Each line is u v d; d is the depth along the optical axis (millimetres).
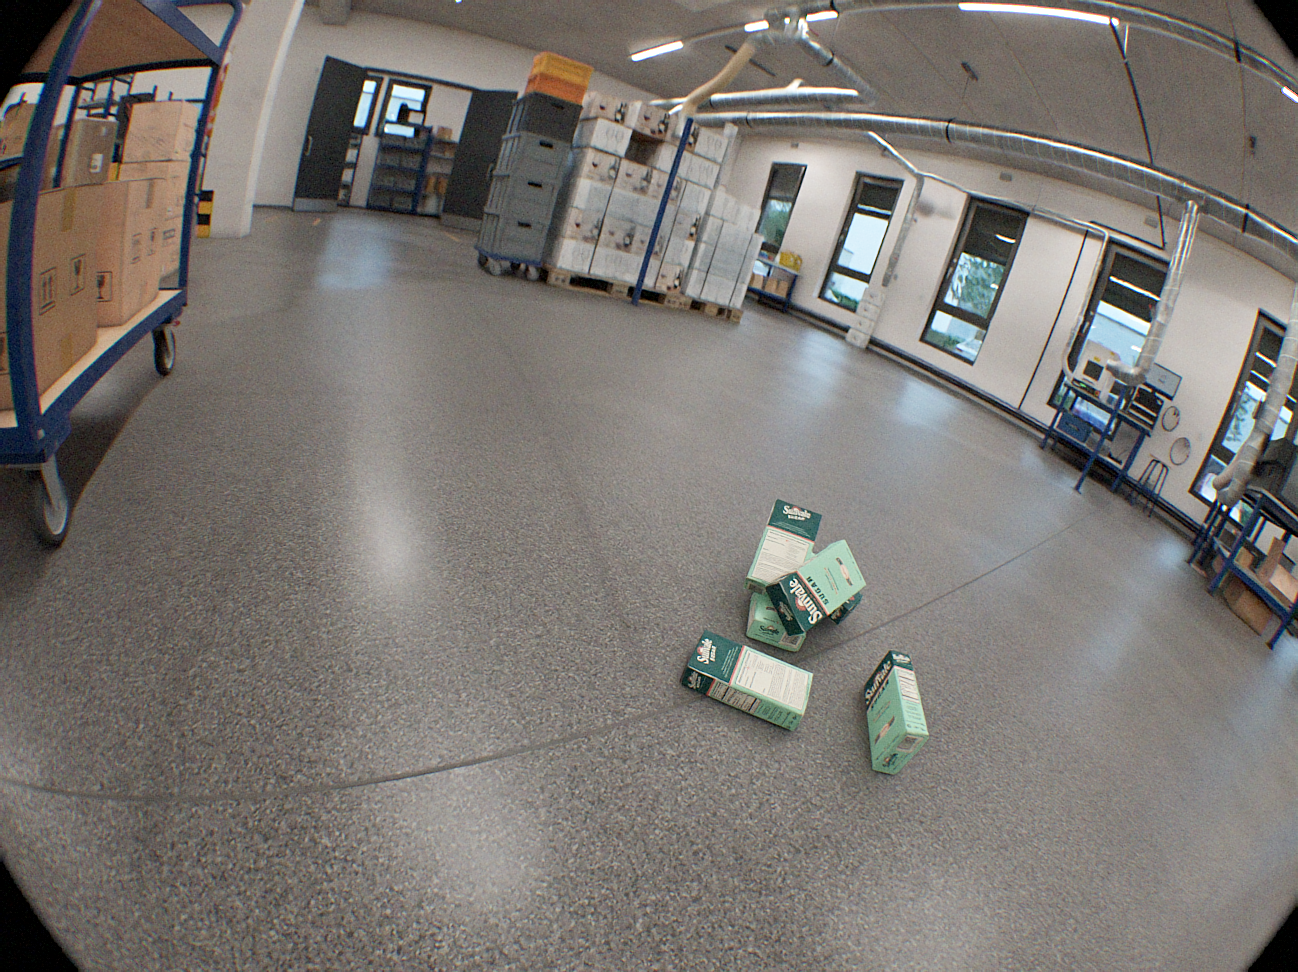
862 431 2376
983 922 395
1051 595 1324
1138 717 830
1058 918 386
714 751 588
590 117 3253
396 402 1190
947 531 1525
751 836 487
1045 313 5397
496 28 5867
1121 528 2773
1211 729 821
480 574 754
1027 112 3725
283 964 214
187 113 1308
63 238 335
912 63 3962
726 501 1238
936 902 425
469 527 849
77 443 589
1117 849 485
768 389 2529
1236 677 1170
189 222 822
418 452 1013
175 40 426
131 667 364
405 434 1062
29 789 153
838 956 361
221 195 2715
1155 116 2294
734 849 468
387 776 425
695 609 838
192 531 583
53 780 191
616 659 687
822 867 462
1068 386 4678
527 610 719
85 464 563
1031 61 2793
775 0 3673
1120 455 4712
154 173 1295
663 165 3574
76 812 189
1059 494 2890
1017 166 5240
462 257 4130
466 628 649
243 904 242
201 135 723
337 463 880
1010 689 844
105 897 145
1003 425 5473
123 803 241
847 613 835
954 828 531
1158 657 1144
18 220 183
